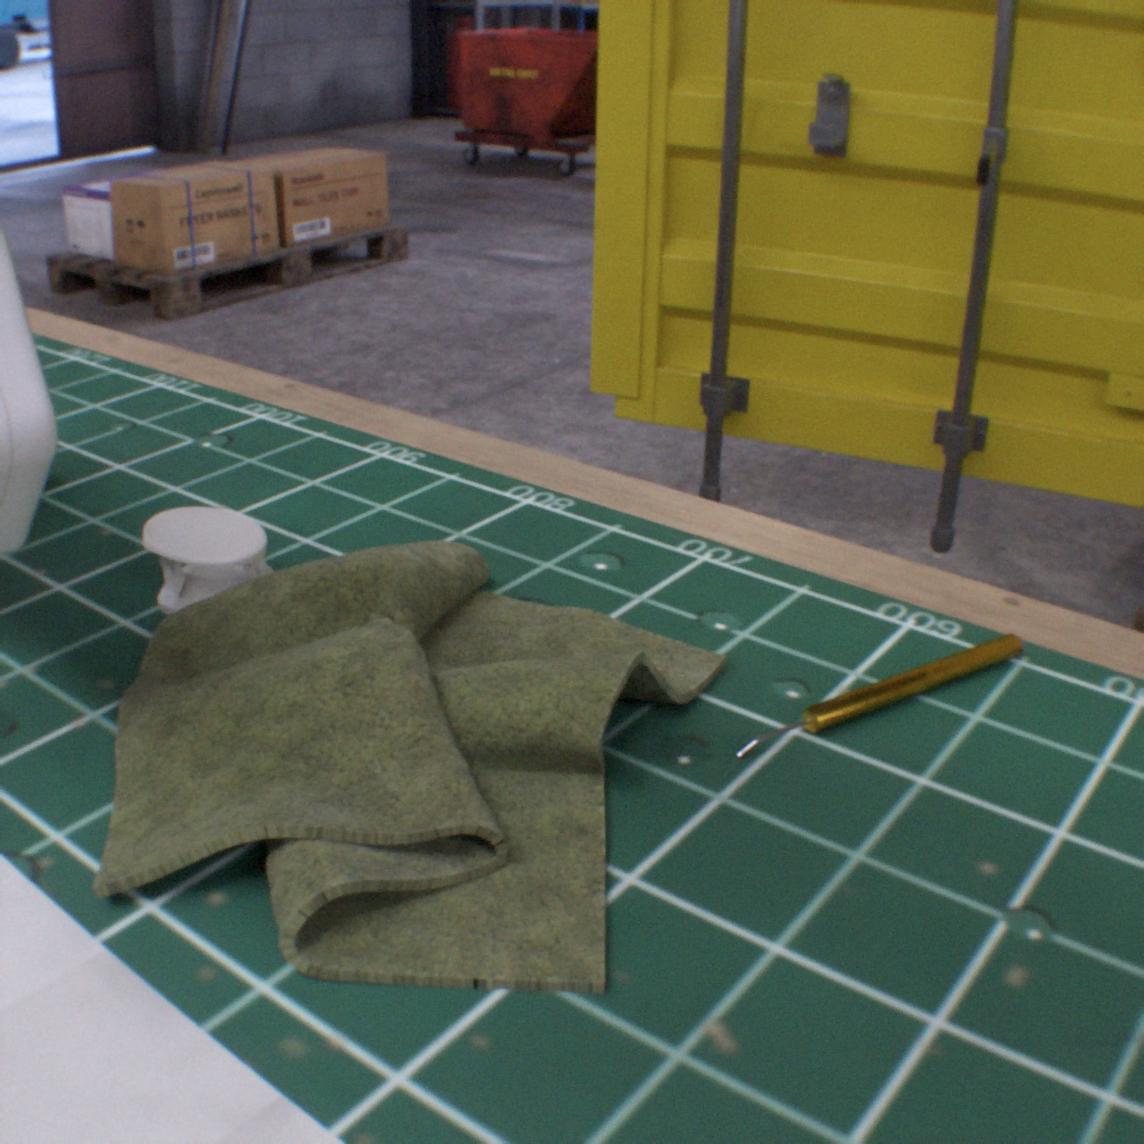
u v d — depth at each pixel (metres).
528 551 0.573
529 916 0.352
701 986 0.333
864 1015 0.323
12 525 0.383
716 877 0.374
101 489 0.632
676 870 0.377
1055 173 2.092
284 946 0.330
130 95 8.019
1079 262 2.167
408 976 0.330
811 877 0.374
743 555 0.573
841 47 2.173
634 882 0.372
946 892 0.367
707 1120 0.292
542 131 6.971
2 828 0.385
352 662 0.411
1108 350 2.183
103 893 0.352
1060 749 0.435
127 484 0.638
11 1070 0.295
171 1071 0.300
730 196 2.268
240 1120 0.287
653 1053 0.311
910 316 2.308
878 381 2.417
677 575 0.554
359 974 0.330
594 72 6.763
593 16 11.088
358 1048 0.311
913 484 3.021
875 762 0.428
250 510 0.610
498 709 0.408
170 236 4.206
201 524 0.522
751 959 0.342
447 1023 0.320
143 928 0.347
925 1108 0.293
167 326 4.202
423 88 9.543
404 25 9.339
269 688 0.409
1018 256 2.209
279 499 0.622
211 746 0.405
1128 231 2.108
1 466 0.344
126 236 4.339
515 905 0.356
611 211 2.440
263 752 0.397
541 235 5.564
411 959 0.335
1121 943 0.344
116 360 0.833
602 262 2.493
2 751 0.423
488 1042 0.314
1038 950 0.343
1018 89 2.082
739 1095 0.299
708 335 2.517
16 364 0.346
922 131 2.156
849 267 2.333
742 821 0.399
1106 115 2.038
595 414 3.421
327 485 0.639
